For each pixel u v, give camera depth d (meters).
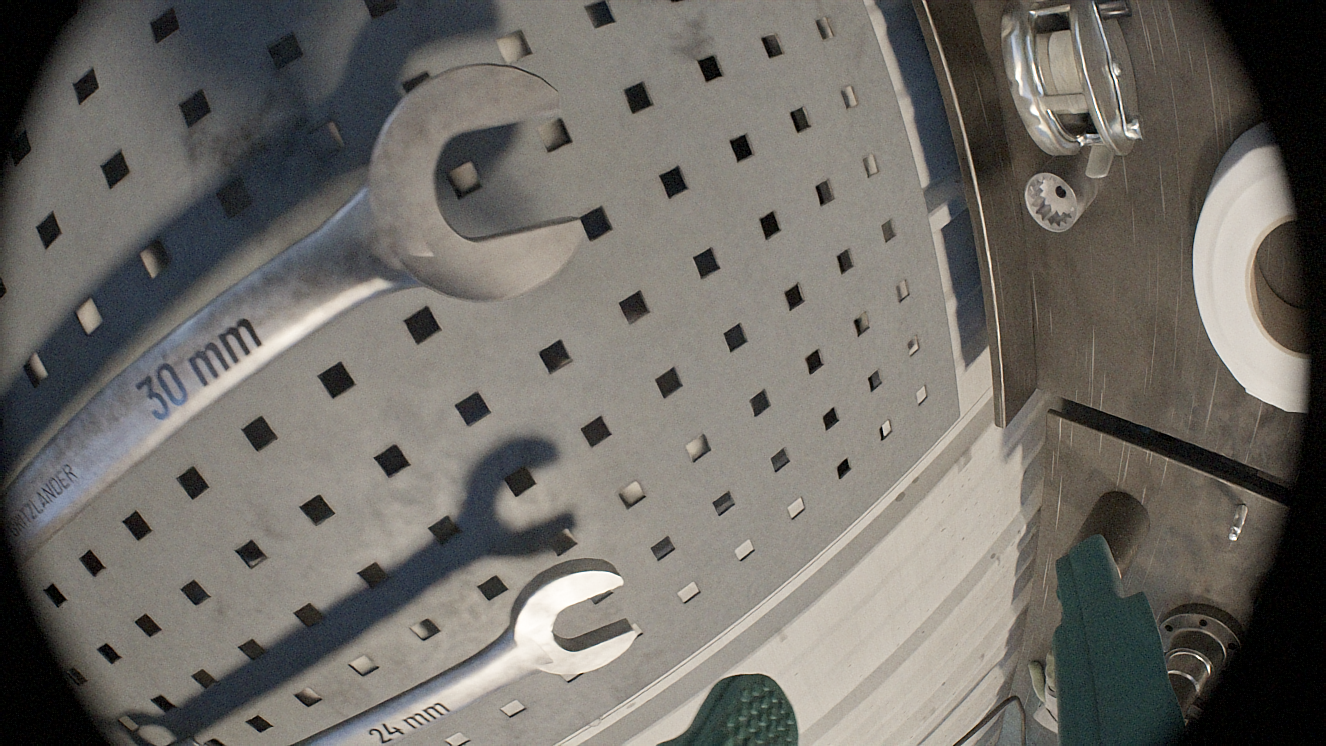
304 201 0.172
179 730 0.174
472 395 0.278
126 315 0.146
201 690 0.179
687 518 0.277
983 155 0.327
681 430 0.263
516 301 0.215
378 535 0.209
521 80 0.146
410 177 0.141
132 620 0.160
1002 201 0.347
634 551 0.267
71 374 0.137
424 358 0.204
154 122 0.137
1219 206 0.182
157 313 0.153
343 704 0.215
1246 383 0.200
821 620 0.457
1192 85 0.192
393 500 0.210
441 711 0.188
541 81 0.148
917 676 0.607
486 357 0.215
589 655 0.208
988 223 0.343
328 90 0.165
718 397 0.268
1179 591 0.371
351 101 0.170
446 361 0.208
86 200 0.129
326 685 0.209
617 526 0.259
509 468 0.229
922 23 0.290
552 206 0.213
